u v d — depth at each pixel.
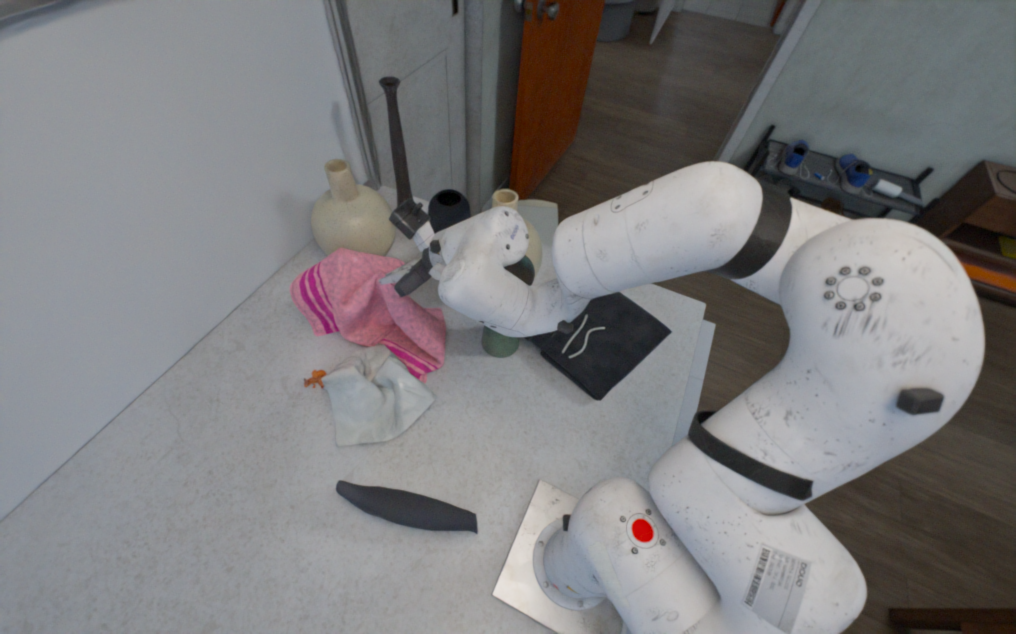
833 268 0.231
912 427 0.229
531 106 1.810
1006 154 1.832
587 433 0.770
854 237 0.227
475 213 2.182
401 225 0.575
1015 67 1.638
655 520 0.379
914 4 1.637
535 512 0.670
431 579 0.626
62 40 0.500
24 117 0.497
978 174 1.859
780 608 0.278
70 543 0.632
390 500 0.614
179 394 0.777
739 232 0.295
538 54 1.647
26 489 0.660
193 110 0.664
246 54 0.705
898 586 1.319
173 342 0.793
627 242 0.333
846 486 1.494
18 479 0.644
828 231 0.249
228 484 0.690
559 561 0.510
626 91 3.135
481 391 0.809
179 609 0.591
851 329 0.227
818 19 1.788
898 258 0.210
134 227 0.653
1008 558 1.381
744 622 0.299
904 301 0.209
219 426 0.746
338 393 0.738
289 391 0.791
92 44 0.526
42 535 0.636
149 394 0.775
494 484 0.710
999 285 1.975
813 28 1.816
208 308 0.834
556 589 0.602
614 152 2.657
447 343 0.869
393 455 0.730
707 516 0.309
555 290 0.502
